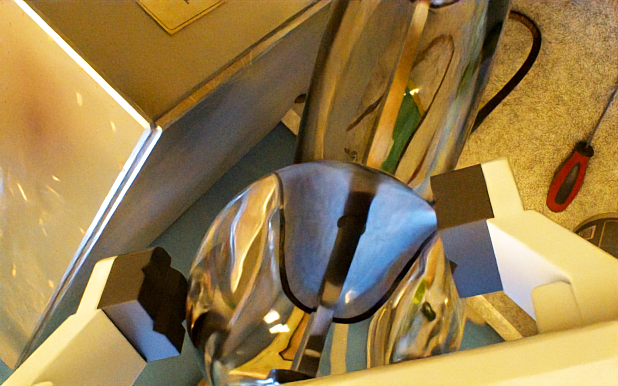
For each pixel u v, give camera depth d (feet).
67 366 0.387
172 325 0.431
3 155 0.738
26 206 0.779
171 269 0.459
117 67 0.599
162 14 0.660
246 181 1.859
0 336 1.111
